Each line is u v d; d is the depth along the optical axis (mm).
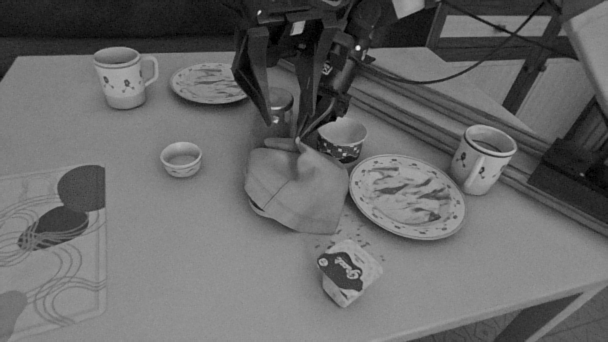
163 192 550
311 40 428
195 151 599
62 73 786
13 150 587
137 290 427
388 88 884
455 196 583
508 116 837
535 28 1371
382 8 507
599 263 528
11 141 604
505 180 643
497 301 463
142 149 621
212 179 582
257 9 409
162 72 834
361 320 426
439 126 716
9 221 481
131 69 664
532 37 1391
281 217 491
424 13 1277
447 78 577
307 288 451
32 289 414
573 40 486
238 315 416
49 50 1315
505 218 580
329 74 560
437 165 668
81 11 1228
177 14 1319
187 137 658
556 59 1512
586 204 570
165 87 784
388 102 769
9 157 574
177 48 1438
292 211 493
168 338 389
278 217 490
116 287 427
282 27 399
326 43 419
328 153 617
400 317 433
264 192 487
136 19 1290
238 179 588
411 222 546
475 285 478
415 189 604
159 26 1329
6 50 1277
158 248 473
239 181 584
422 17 1290
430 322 432
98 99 724
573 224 585
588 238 564
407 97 859
